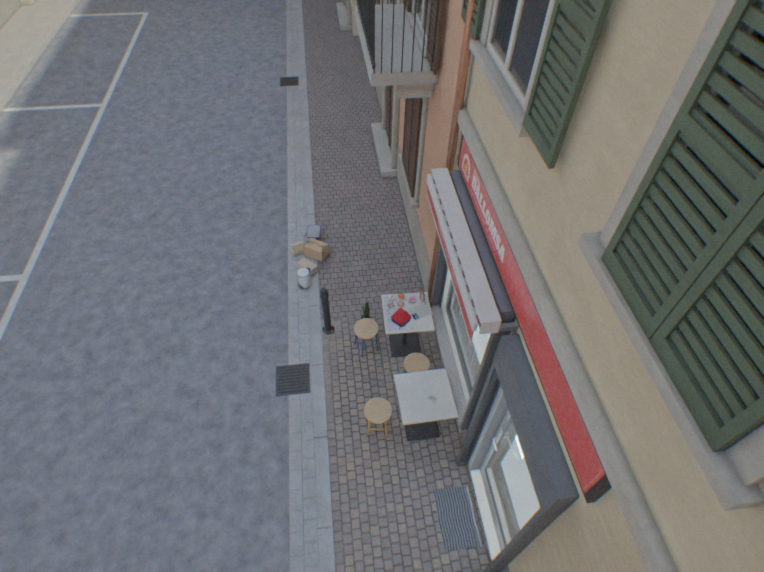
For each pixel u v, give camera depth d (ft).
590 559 9.369
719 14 5.132
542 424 10.533
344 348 21.679
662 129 6.141
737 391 5.211
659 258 6.304
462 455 18.014
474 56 12.479
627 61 6.943
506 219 11.596
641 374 7.258
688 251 5.794
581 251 7.983
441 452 18.681
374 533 16.793
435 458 18.527
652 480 7.217
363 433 19.135
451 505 17.408
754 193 4.750
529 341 11.011
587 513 9.327
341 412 19.693
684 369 5.956
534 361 10.826
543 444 10.243
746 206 4.854
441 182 15.222
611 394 8.122
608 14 7.291
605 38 7.418
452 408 17.250
